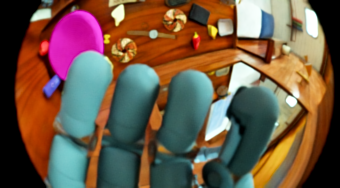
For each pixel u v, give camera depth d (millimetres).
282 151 96
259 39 908
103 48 347
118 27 327
